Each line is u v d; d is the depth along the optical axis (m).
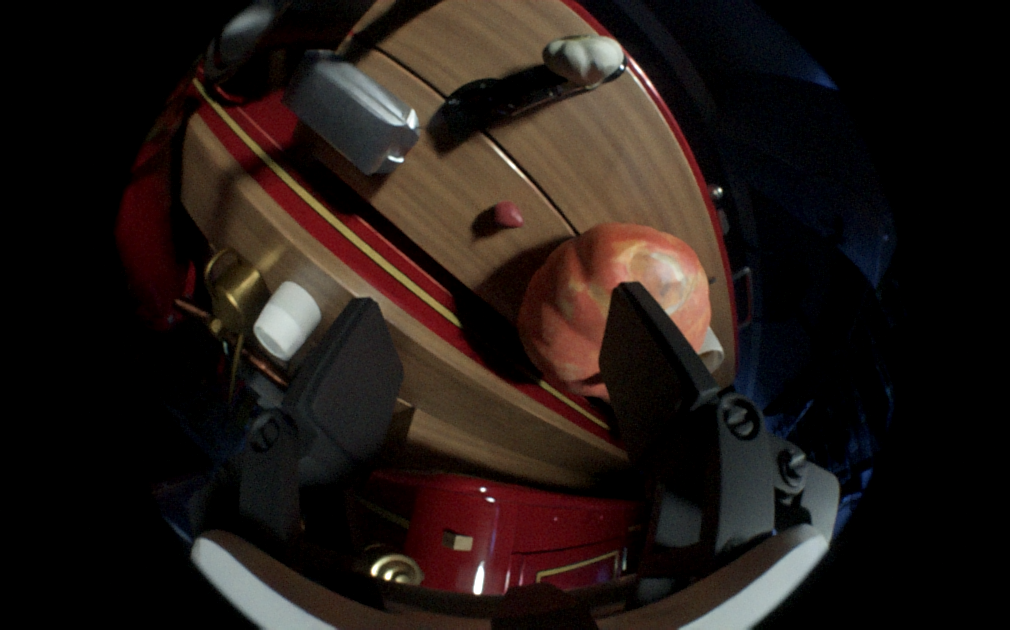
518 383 0.343
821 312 0.974
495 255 0.248
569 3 0.082
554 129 0.160
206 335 0.325
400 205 0.218
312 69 0.080
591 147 0.165
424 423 0.363
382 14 0.081
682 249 0.148
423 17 0.090
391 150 0.146
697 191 0.167
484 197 0.207
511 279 0.266
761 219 0.771
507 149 0.176
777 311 1.000
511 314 0.301
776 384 1.758
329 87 0.094
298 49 0.198
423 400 0.334
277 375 0.315
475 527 0.182
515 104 0.149
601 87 0.128
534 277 0.207
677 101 0.569
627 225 0.166
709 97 0.500
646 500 0.464
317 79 0.087
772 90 0.226
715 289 0.233
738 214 0.806
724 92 0.451
